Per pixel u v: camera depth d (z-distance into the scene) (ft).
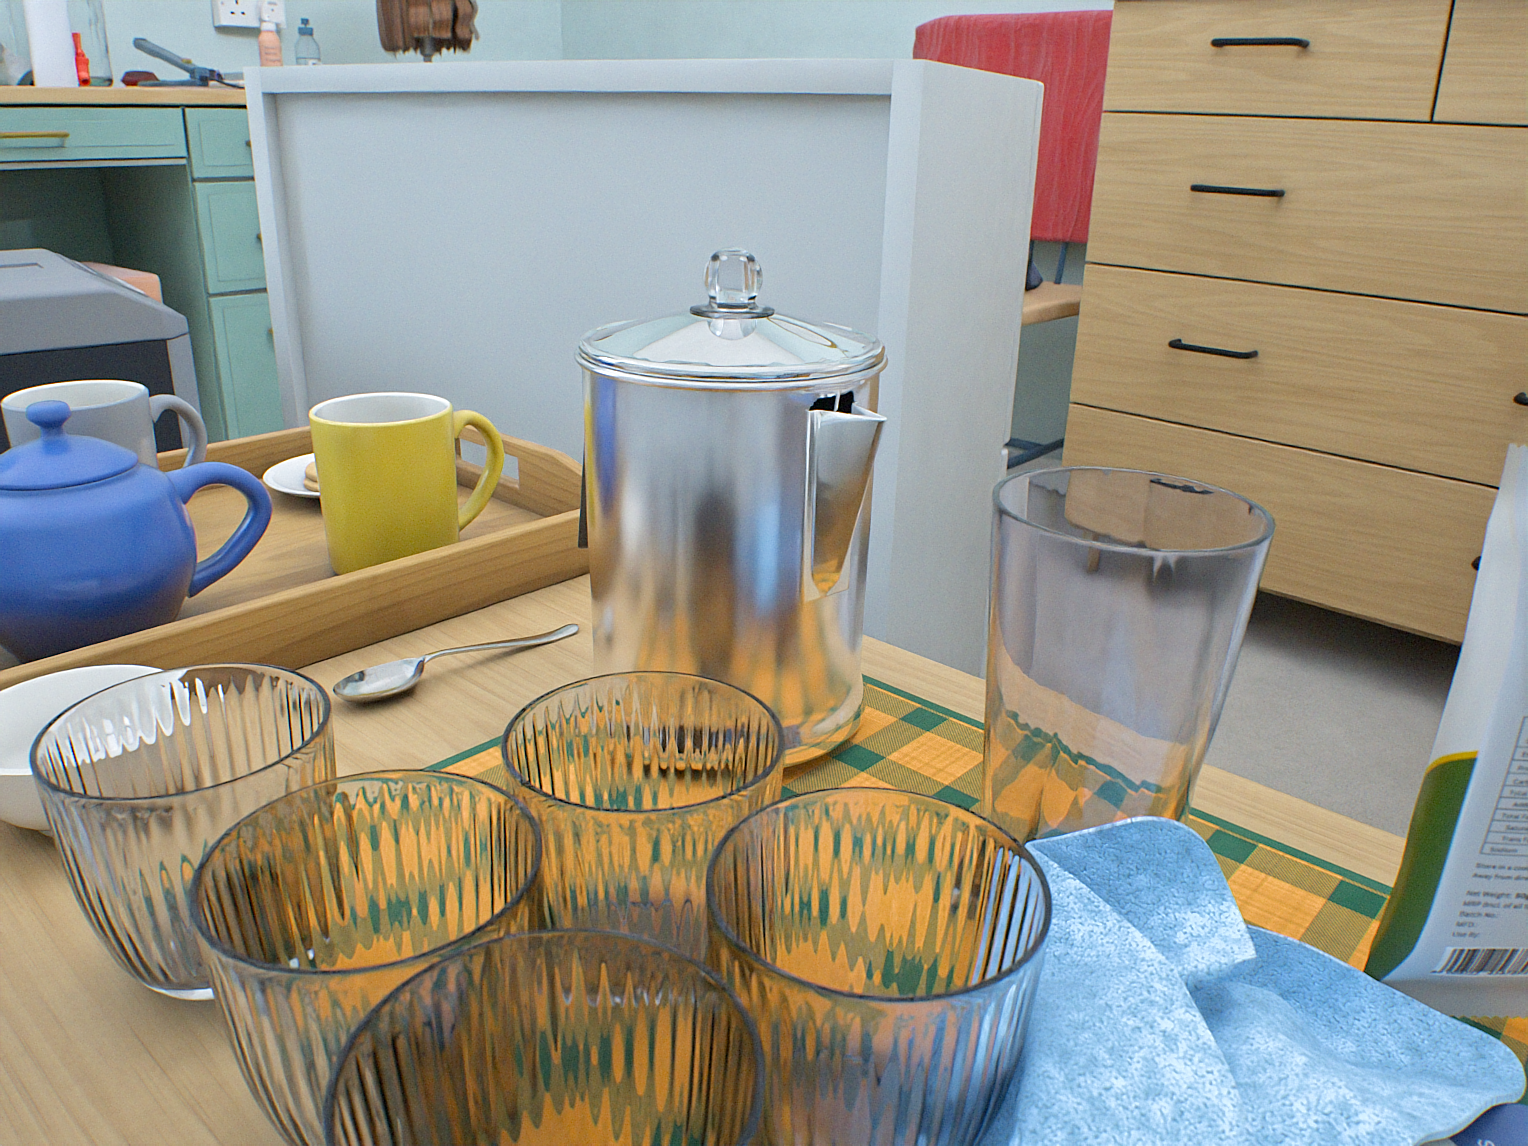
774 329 1.438
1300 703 5.021
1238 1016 1.033
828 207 3.084
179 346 3.472
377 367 4.063
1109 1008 0.972
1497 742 0.974
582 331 3.594
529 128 3.450
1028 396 7.550
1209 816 1.505
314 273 4.066
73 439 1.754
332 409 2.170
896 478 3.180
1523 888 1.028
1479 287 4.396
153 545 1.751
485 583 2.104
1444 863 1.033
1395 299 4.660
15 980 1.168
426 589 2.010
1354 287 4.711
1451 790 1.015
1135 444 5.567
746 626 1.459
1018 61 6.723
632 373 1.378
